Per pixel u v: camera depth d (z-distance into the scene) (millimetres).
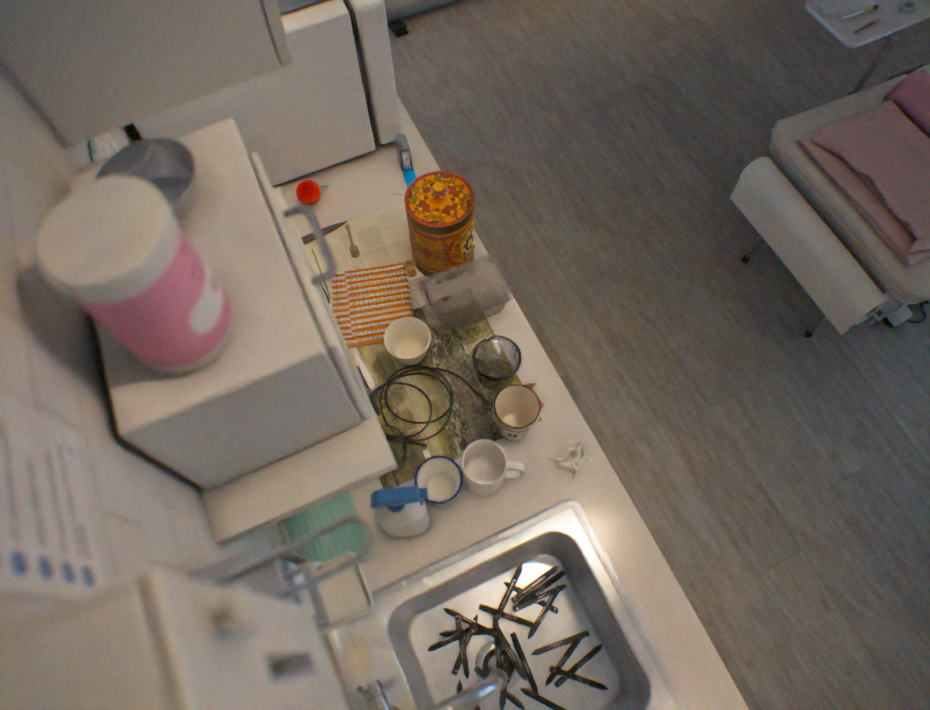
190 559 663
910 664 1819
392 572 1124
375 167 1537
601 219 2552
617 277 2430
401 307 1351
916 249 1645
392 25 3052
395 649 1081
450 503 1162
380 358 1308
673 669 1042
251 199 700
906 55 2950
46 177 685
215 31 753
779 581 1930
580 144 2730
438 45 3028
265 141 1372
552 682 1189
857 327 2312
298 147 1427
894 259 1678
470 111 2830
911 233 1699
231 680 303
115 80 746
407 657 1151
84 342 621
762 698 1786
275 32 793
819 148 1829
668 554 1979
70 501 463
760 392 2209
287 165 1458
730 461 2104
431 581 1114
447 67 2959
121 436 586
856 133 1856
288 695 379
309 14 1196
